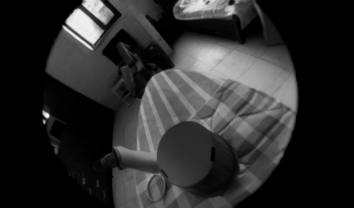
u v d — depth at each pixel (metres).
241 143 0.188
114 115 2.789
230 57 1.460
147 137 0.344
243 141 0.187
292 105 0.766
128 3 1.721
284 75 0.918
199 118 0.268
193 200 0.182
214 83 0.294
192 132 0.130
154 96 0.439
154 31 2.131
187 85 0.355
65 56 1.897
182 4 2.206
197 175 0.100
